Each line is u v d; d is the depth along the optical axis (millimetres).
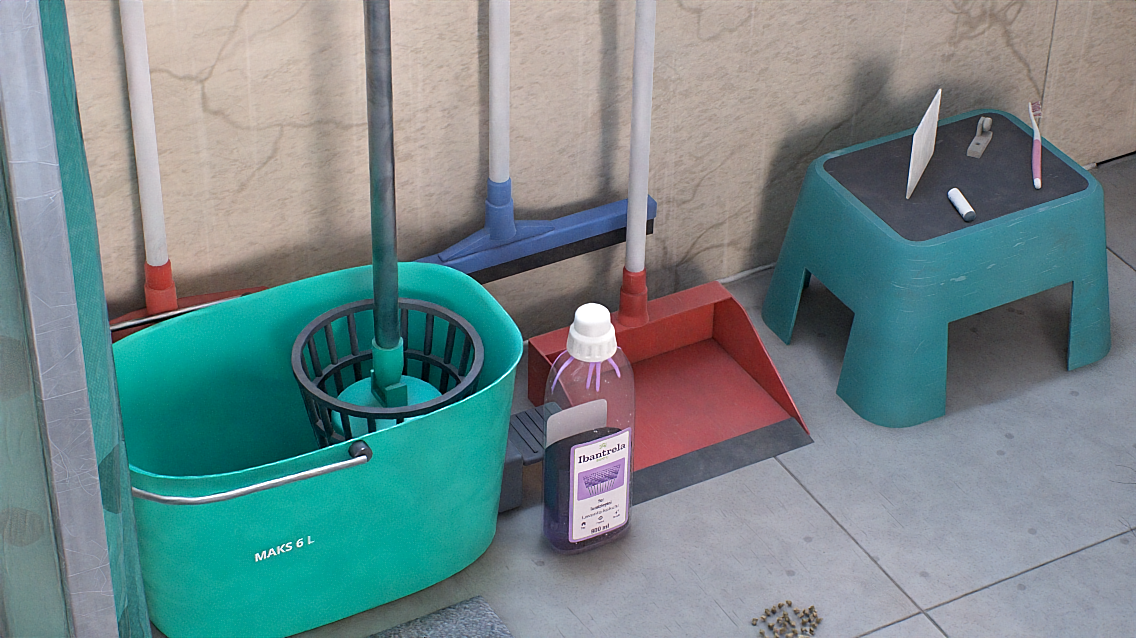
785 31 2813
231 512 2323
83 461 1483
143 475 2292
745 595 2529
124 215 2495
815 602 2522
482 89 2638
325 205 2618
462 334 2581
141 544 2375
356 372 2575
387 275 2404
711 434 2737
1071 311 2814
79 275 1503
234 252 2591
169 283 2492
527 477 2678
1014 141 2847
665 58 2745
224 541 2345
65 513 1499
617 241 2786
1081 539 2610
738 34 2780
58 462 1474
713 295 2817
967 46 2977
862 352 2750
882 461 2711
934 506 2650
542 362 2723
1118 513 2646
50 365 1432
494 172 2642
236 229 2576
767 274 3002
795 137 2915
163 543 2350
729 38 2776
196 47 2428
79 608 1547
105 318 1529
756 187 2929
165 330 2480
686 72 2772
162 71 2424
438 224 2712
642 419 2758
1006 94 3060
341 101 2554
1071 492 2673
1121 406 2799
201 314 2497
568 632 2480
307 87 2522
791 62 2845
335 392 2631
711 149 2857
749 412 2771
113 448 1586
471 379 2444
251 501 2322
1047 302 2964
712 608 2512
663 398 2790
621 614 2503
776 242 2998
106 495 1602
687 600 2522
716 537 2602
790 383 2824
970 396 2810
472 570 2553
